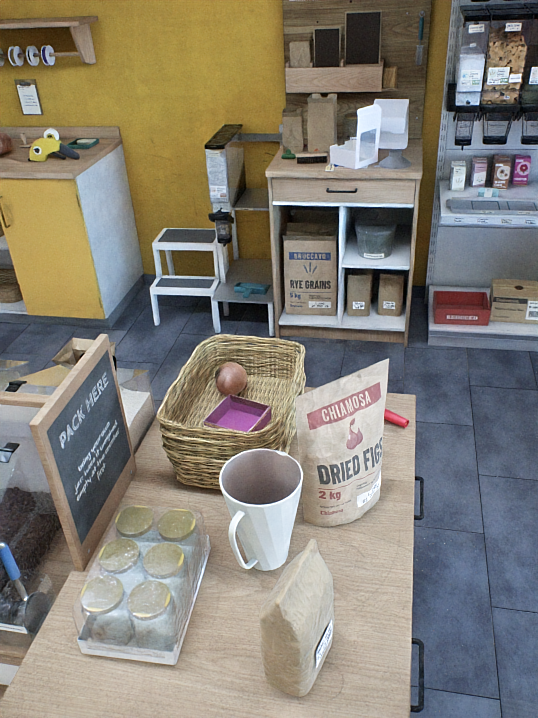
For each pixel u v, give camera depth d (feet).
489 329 10.453
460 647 6.325
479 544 7.356
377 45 9.910
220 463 4.121
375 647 3.348
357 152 9.341
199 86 10.944
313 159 9.751
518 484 8.104
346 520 4.042
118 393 4.155
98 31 10.775
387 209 11.404
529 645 6.305
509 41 8.620
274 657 3.036
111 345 5.375
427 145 10.746
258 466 3.758
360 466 3.880
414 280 12.112
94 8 10.590
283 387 4.868
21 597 3.637
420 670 3.555
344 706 3.103
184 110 11.214
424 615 6.637
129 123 11.531
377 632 3.419
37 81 11.440
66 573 4.047
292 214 11.288
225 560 3.864
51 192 10.364
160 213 12.378
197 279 11.738
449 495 8.008
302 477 3.511
